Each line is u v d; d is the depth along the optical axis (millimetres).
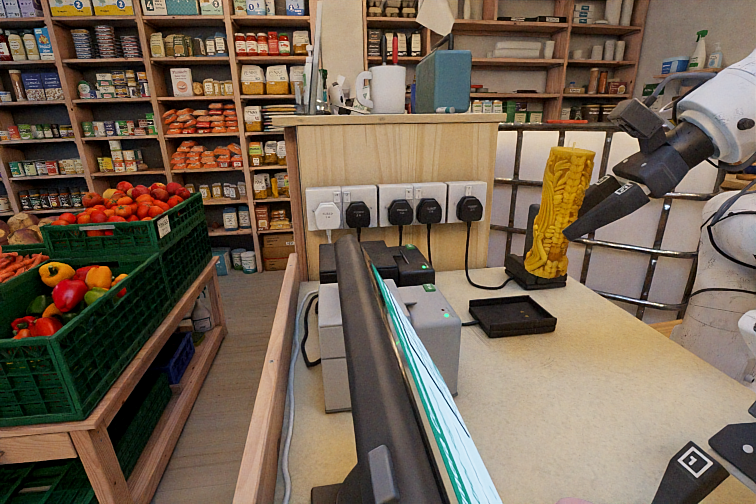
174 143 2850
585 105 3130
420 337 429
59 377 856
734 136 348
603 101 3297
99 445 956
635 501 335
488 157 804
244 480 290
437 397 204
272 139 2992
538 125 1419
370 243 654
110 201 1497
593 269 1481
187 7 2420
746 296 645
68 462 1132
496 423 431
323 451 398
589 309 686
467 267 815
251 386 1768
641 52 2955
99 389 970
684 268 1332
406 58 2730
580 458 382
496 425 428
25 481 1082
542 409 450
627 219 1362
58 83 2465
